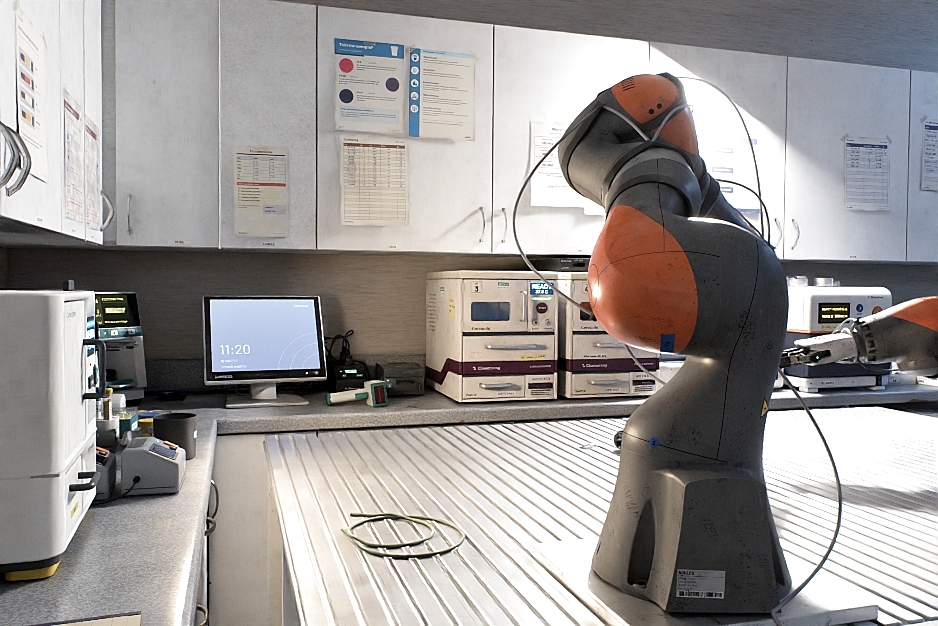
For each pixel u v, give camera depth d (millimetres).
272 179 2348
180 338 2593
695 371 965
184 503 1250
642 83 1236
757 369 919
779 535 1193
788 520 1270
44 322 910
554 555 1042
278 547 1912
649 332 917
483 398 2316
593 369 2410
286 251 2535
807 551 1118
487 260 2894
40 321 907
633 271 907
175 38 2259
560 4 2946
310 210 2384
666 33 3079
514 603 928
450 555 1091
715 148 2784
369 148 2428
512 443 1865
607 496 1402
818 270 3321
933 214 3079
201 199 2292
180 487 1324
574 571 984
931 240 3080
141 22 2231
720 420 908
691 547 852
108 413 1685
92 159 2032
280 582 1915
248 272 2649
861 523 1253
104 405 1683
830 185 2933
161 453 1306
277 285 2678
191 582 927
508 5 2887
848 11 3325
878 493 1436
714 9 3138
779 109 2858
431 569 1037
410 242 2477
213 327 2258
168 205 2267
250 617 2091
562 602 932
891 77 3000
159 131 2254
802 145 2892
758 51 3203
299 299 2389
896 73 3006
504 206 2564
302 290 2703
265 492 2093
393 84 2444
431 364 2608
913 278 3469
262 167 2338
